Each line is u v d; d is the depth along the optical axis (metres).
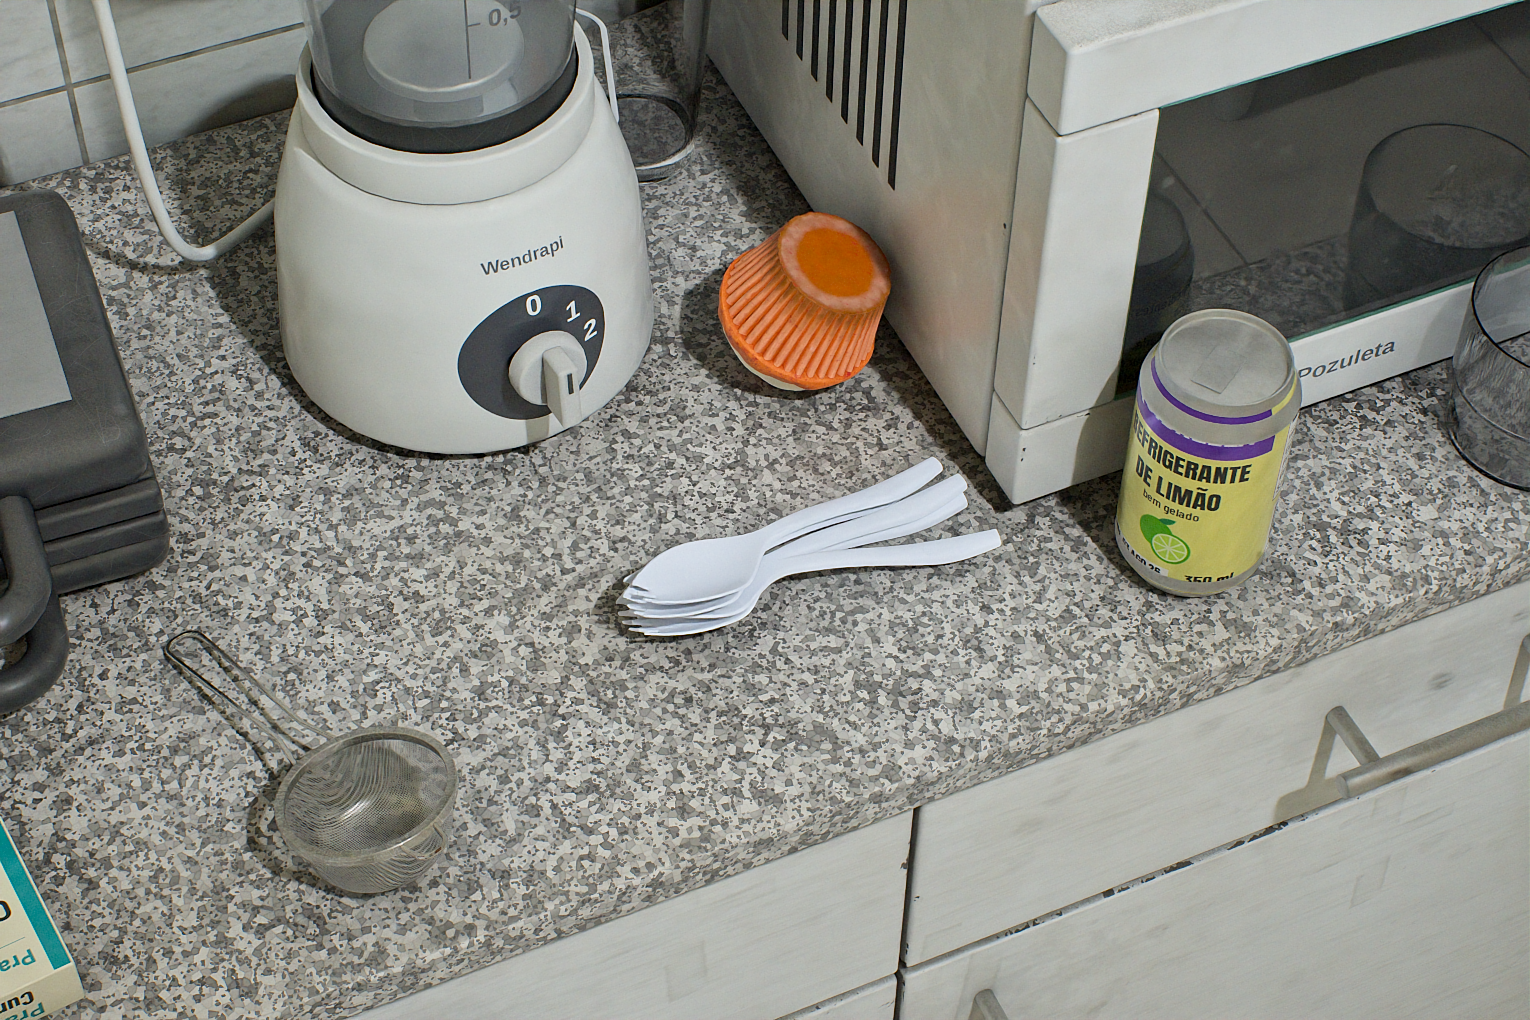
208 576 1.181
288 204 1.176
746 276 1.221
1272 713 1.258
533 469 1.225
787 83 1.294
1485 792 1.416
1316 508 1.217
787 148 1.322
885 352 1.276
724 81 1.400
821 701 1.142
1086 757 1.213
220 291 1.295
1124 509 1.166
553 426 1.217
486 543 1.196
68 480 1.108
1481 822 1.440
